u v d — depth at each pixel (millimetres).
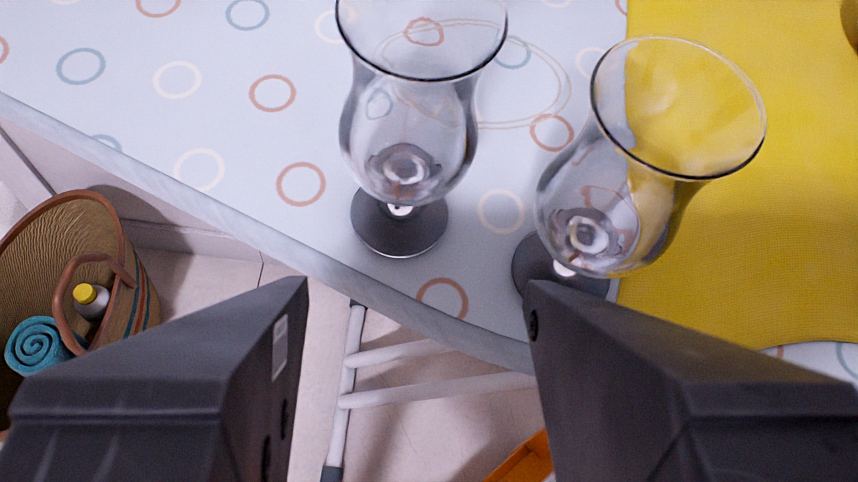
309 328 1170
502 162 333
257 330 108
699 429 84
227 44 351
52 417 78
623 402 106
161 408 78
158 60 342
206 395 80
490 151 336
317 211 311
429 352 985
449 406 1131
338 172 321
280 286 152
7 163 971
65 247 1023
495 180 328
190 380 81
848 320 310
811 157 353
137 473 74
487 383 874
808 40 394
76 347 797
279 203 311
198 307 1168
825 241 330
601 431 116
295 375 150
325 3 371
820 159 353
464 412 1129
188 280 1189
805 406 85
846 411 85
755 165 347
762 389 86
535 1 387
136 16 353
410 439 1100
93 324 1050
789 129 360
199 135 323
